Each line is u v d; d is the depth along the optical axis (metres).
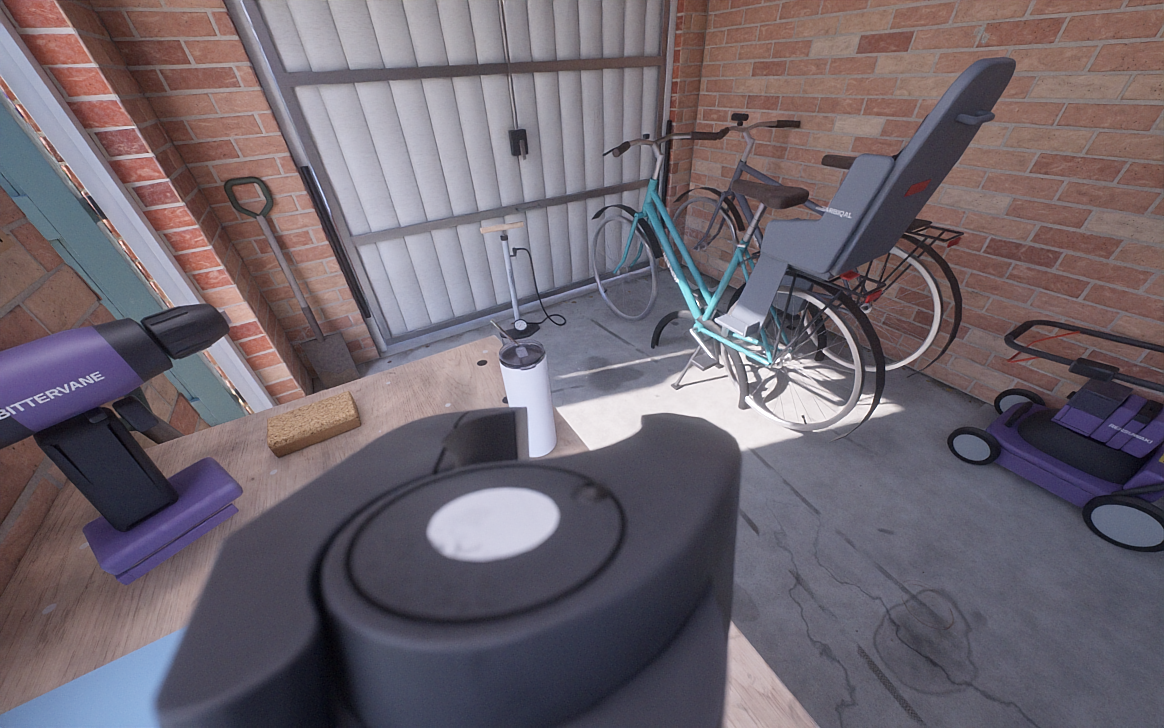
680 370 2.103
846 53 1.807
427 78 1.835
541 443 0.514
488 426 0.117
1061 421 1.396
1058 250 1.470
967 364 1.823
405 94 1.842
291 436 0.542
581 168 2.464
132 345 0.339
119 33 1.314
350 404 0.587
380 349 2.357
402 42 1.747
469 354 0.731
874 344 1.256
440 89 1.901
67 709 0.333
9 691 0.346
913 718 0.968
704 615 0.056
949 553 1.280
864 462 1.579
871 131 1.829
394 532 0.055
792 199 1.282
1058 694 0.992
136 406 0.364
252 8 1.471
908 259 1.605
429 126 1.952
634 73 2.339
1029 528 1.335
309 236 1.855
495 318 2.636
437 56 1.833
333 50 1.650
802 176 2.162
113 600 0.404
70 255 1.242
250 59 1.528
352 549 0.051
